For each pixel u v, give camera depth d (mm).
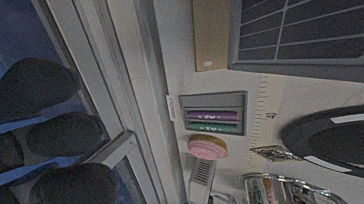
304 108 159
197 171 260
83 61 227
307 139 161
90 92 243
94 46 236
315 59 58
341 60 50
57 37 208
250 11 83
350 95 134
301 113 162
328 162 160
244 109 189
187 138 297
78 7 209
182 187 466
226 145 247
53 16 191
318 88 144
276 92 166
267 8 73
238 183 276
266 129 194
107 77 264
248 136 215
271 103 175
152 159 352
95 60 263
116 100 288
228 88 196
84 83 236
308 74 59
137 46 208
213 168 260
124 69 244
